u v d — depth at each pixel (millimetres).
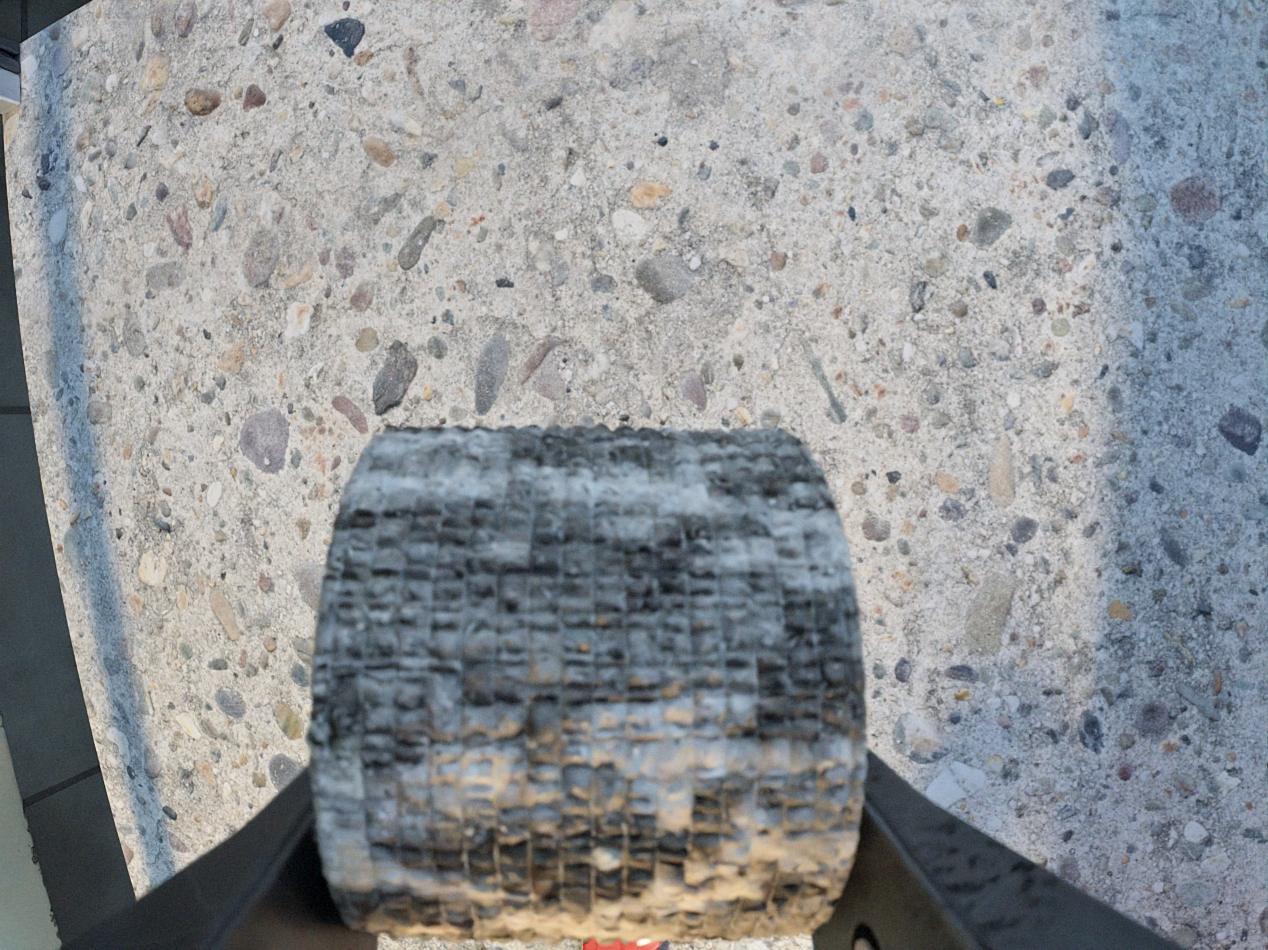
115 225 362
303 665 353
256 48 332
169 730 380
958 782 282
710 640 66
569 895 68
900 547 281
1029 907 53
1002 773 278
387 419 330
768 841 66
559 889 67
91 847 757
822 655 66
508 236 309
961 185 264
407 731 63
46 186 374
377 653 65
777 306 284
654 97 289
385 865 65
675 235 292
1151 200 247
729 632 67
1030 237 259
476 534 70
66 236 372
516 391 314
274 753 363
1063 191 255
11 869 499
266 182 336
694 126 286
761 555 71
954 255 267
